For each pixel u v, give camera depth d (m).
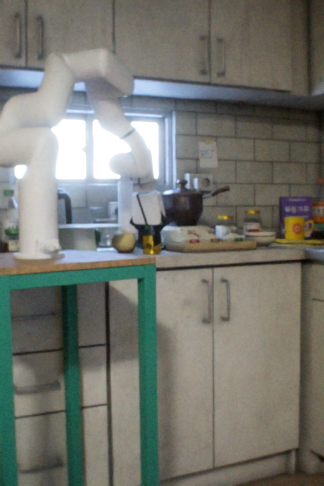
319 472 2.412
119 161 1.936
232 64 2.445
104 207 2.575
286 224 2.725
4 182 2.382
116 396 2.015
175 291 2.093
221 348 2.189
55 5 2.108
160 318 2.073
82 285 1.942
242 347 2.229
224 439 2.217
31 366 1.881
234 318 2.206
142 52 2.267
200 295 2.138
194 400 2.150
